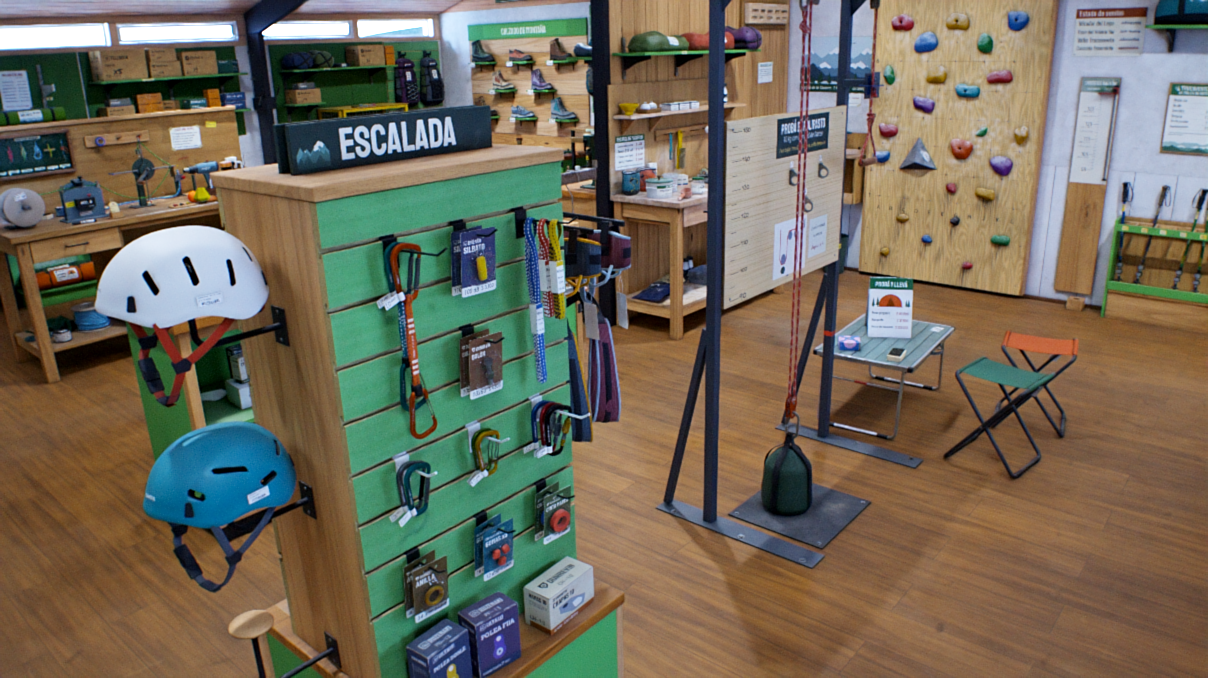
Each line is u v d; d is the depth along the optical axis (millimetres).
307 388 1501
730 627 2729
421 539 1630
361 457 1486
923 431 4059
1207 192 5193
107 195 5618
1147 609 2717
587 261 1867
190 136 5967
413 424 1510
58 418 4473
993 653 2558
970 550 3093
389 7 8666
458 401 1637
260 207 1446
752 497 3506
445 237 1537
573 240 1867
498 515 1757
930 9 5927
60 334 5058
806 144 2987
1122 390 4448
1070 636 2613
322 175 1435
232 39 7708
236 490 1389
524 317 1732
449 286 1566
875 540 3181
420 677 1602
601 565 3084
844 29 3432
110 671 2573
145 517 3470
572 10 8133
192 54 7167
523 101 8837
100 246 5041
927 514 3343
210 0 7131
